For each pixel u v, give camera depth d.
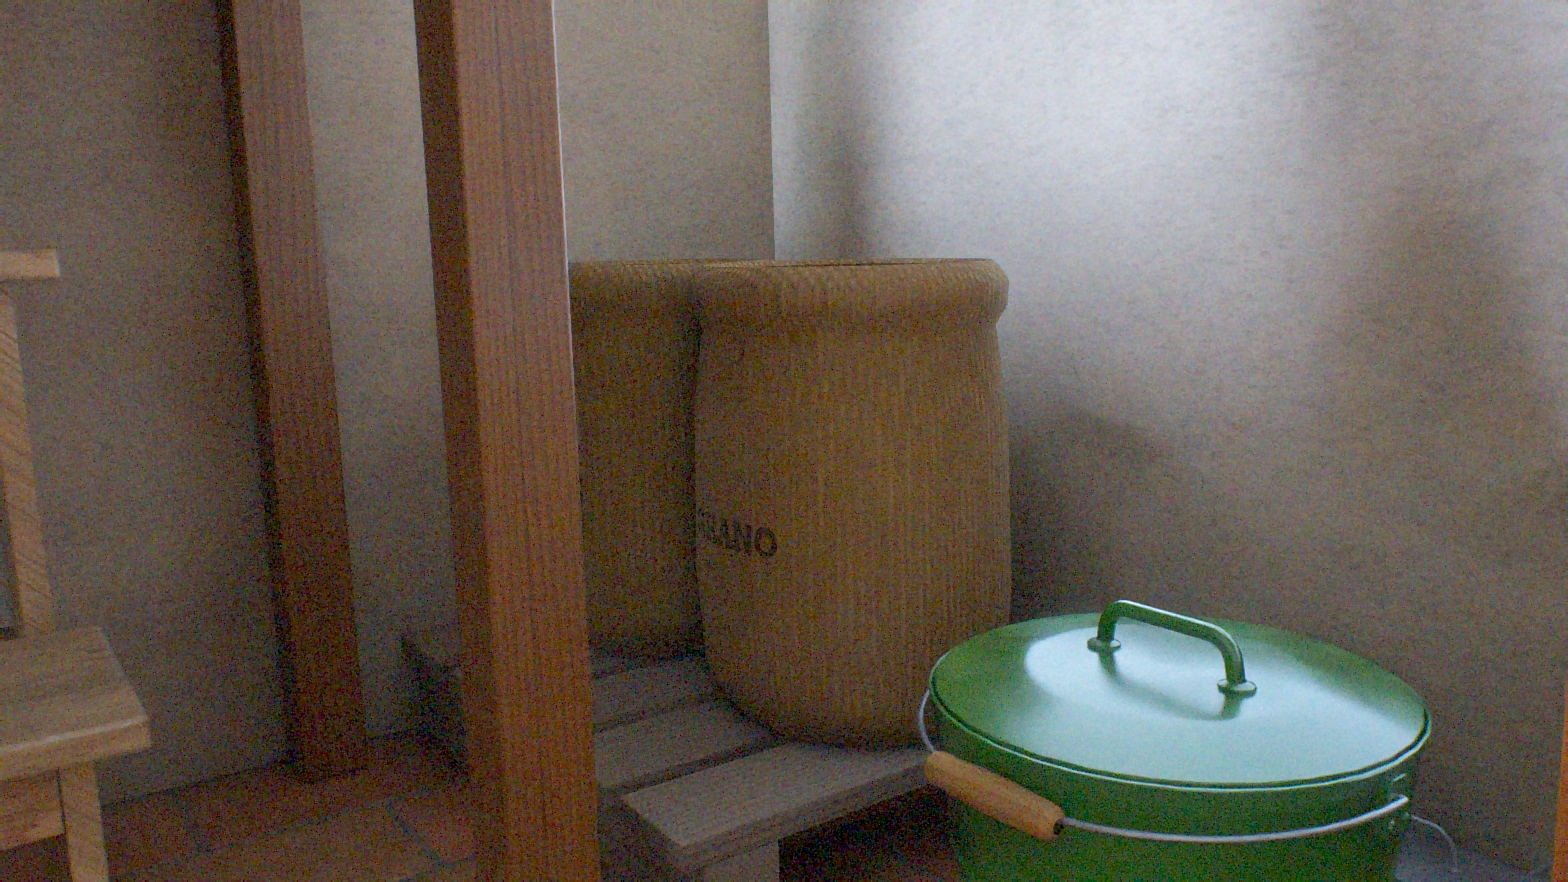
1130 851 0.586
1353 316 0.897
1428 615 0.877
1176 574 1.053
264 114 1.070
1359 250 0.888
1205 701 0.640
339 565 1.153
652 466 1.097
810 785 0.879
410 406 1.246
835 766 0.909
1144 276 1.044
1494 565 0.836
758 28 1.433
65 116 1.047
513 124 0.679
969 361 0.897
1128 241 1.053
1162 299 1.031
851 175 1.345
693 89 1.392
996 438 0.923
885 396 0.873
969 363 0.897
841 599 0.894
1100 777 0.581
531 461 0.708
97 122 1.061
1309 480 0.940
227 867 1.007
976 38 1.170
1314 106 0.903
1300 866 0.580
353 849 1.032
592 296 1.087
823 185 1.388
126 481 1.106
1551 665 0.813
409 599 1.269
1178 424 1.033
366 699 1.255
